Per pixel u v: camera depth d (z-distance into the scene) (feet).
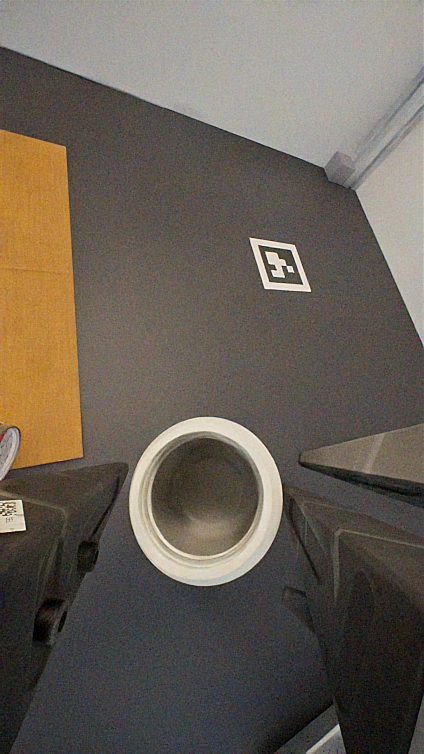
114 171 1.103
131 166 1.149
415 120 1.547
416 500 0.295
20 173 0.917
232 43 1.204
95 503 0.197
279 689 0.731
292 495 0.268
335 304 1.398
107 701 0.594
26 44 1.092
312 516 0.219
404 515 1.111
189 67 1.250
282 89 1.398
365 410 1.225
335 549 0.181
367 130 1.680
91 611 0.632
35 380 0.731
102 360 0.833
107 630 0.632
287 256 1.369
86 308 0.867
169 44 1.169
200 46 1.193
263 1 1.107
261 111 1.472
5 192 0.873
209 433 0.256
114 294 0.922
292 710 0.727
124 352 0.869
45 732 0.545
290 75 1.350
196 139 1.392
